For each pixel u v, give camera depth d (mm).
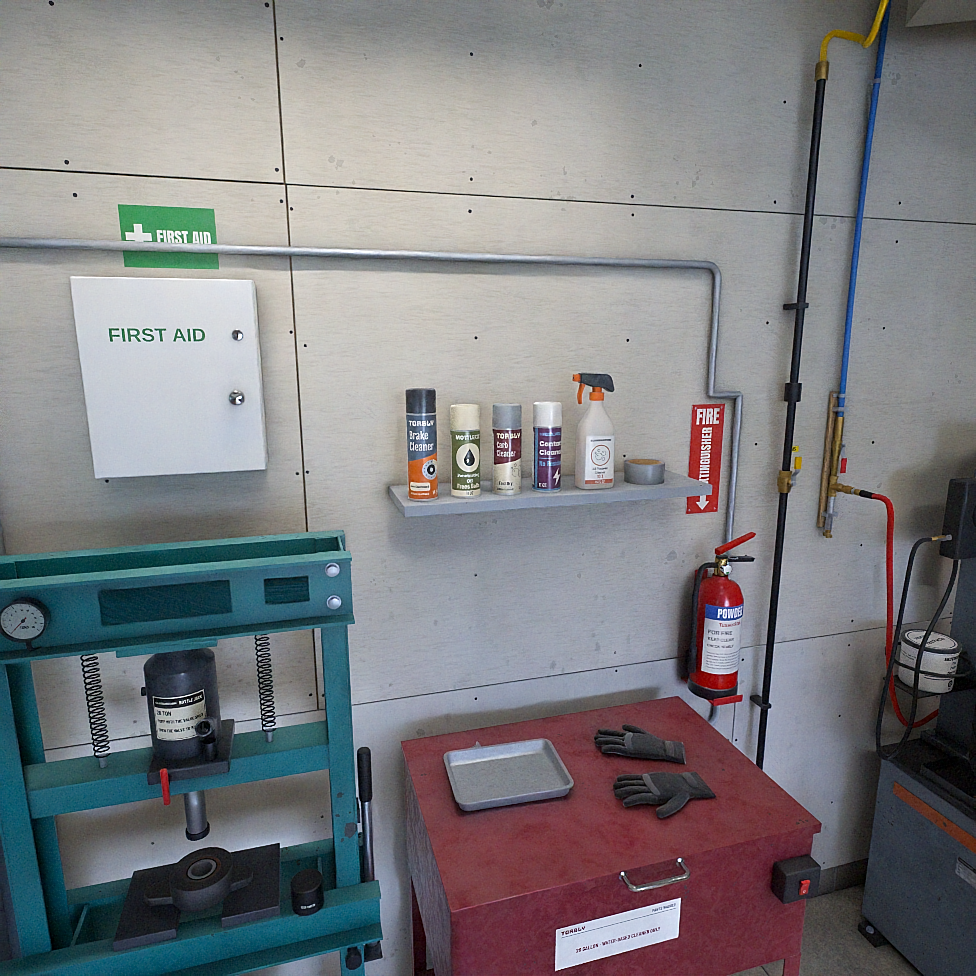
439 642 1724
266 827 1693
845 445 1890
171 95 1329
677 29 1580
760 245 1753
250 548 1232
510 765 1556
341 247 1471
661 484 1604
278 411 1503
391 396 1566
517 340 1623
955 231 1915
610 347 1693
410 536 1646
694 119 1635
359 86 1418
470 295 1570
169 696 1138
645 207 1646
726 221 1713
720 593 1773
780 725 2103
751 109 1671
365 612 1653
